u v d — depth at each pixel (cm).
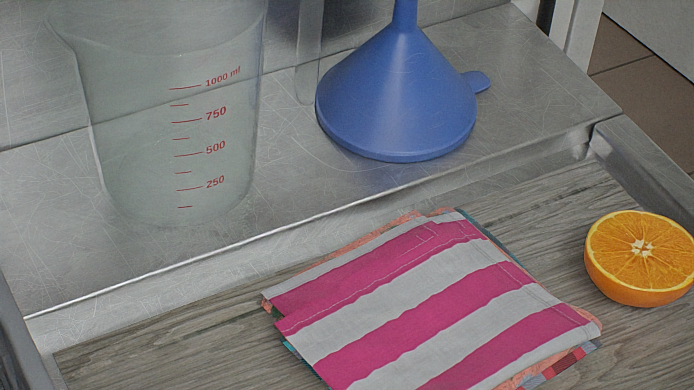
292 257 77.5
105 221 76.1
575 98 87.2
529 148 83.9
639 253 74.7
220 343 71.9
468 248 75.6
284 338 72.0
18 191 77.5
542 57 90.4
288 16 84.9
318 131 83.2
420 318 71.1
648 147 83.9
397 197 80.2
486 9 94.7
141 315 73.4
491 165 83.0
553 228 80.2
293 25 85.7
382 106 80.6
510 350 68.6
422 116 80.8
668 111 225.6
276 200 78.2
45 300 71.3
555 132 84.5
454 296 72.5
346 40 89.3
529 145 83.7
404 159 81.1
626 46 239.1
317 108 83.8
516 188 82.8
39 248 74.2
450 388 66.5
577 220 80.9
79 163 79.7
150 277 73.3
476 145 83.0
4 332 59.9
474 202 81.6
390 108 80.5
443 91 81.6
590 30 105.6
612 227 76.2
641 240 75.5
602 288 74.2
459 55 90.1
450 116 82.0
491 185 83.2
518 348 68.7
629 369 72.2
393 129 80.7
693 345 73.8
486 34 92.1
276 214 77.3
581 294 76.2
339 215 78.4
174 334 72.2
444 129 81.7
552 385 71.0
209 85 67.6
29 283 72.1
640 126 222.1
